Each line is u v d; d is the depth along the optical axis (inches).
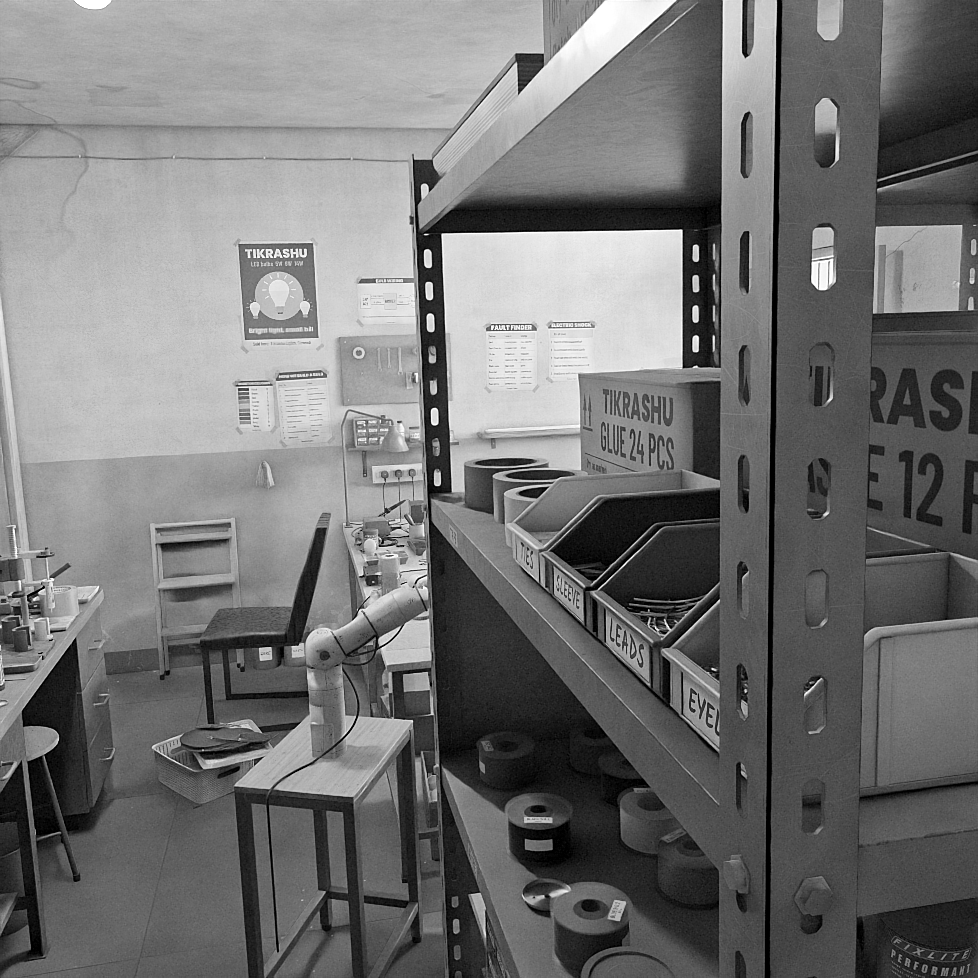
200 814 139.79
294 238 196.61
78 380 192.23
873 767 15.13
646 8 16.14
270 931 111.30
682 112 27.37
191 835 133.87
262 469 202.11
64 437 193.26
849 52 12.08
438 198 38.26
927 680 15.10
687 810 16.65
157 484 198.24
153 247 191.43
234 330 196.86
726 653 14.38
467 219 46.10
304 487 204.44
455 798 44.90
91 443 194.46
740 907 14.57
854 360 12.72
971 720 15.38
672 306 215.18
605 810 43.26
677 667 17.86
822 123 29.60
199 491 200.15
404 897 108.09
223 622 171.02
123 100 168.42
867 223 12.47
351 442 205.07
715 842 15.56
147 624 201.99
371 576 151.23
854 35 12.06
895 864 14.19
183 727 172.21
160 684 194.84
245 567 204.39
